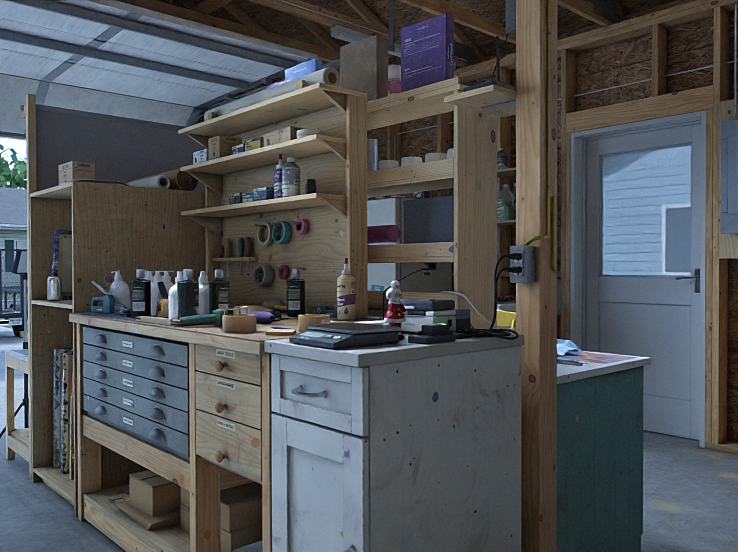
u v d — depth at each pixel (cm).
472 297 234.1
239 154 276.4
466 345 171.8
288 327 212.0
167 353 224.0
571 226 464.6
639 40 441.3
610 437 233.5
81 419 286.2
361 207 249.9
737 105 382.6
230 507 223.1
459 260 229.2
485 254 238.8
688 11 404.1
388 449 153.8
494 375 180.4
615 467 236.1
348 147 246.1
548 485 196.9
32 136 342.8
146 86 494.2
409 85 251.0
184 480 216.5
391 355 153.7
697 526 279.3
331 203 242.7
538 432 194.3
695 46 414.8
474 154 234.2
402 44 253.3
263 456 179.7
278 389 173.2
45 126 351.8
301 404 165.8
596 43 455.5
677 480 339.6
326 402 159.6
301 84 250.6
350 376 151.7
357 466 150.2
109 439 264.0
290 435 169.4
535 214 194.3
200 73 462.5
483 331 181.0
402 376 156.7
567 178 466.4
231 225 323.7
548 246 195.7
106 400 265.1
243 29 464.0
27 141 342.4
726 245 387.8
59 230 334.6
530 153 195.3
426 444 162.5
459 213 229.0
